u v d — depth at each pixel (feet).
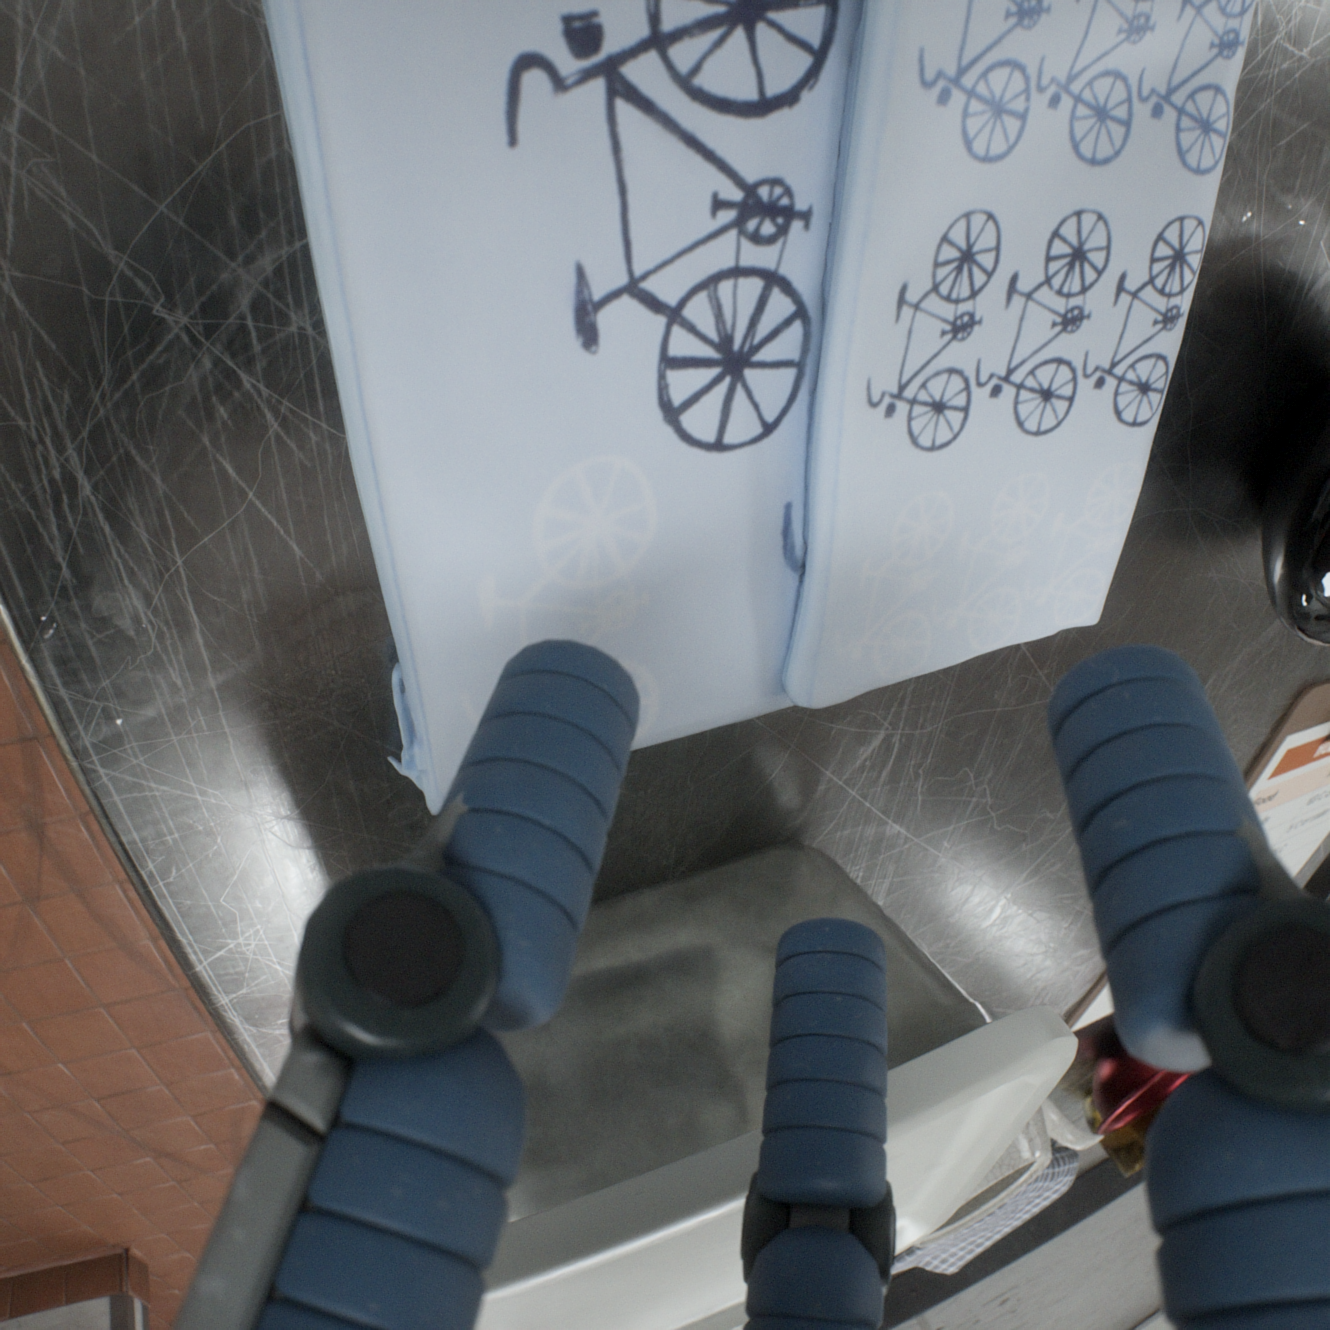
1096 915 0.221
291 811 0.639
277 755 0.604
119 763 0.554
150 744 0.556
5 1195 5.482
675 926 0.937
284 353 0.448
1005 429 0.624
